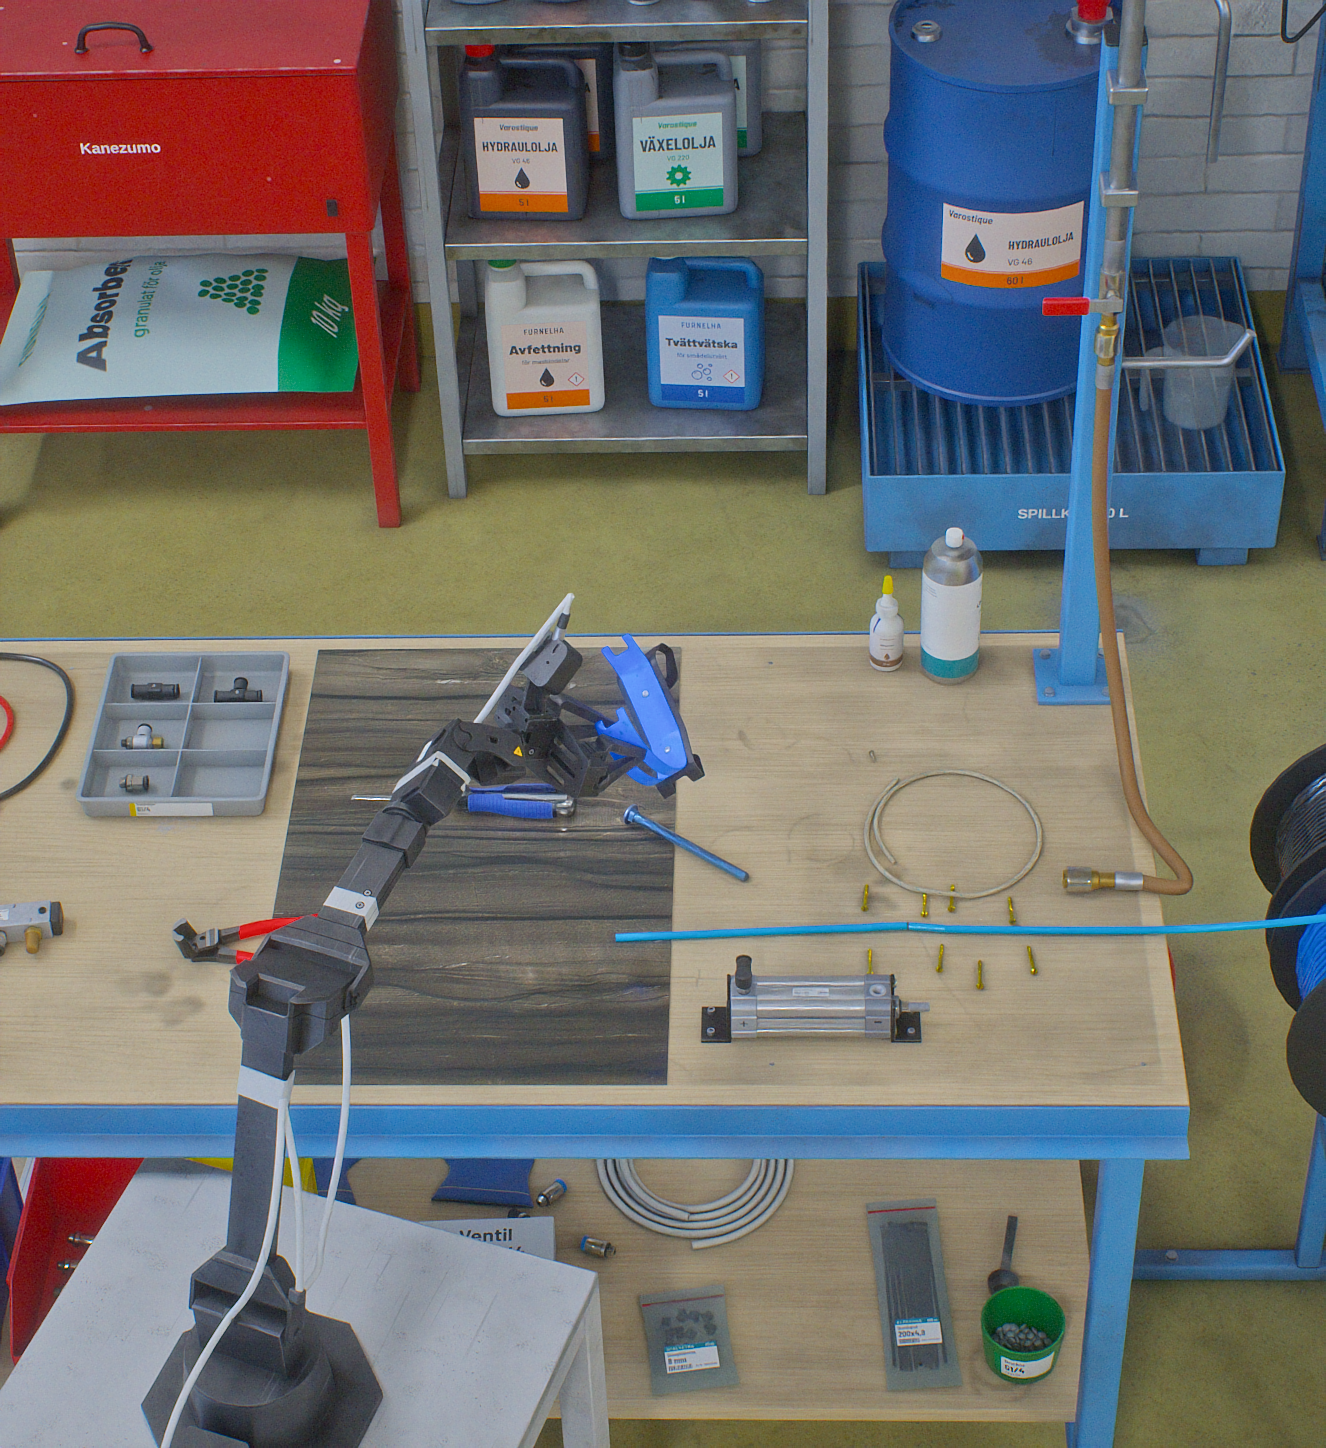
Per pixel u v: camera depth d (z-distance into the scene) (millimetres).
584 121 4778
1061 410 5125
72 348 4952
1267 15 4932
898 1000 2941
